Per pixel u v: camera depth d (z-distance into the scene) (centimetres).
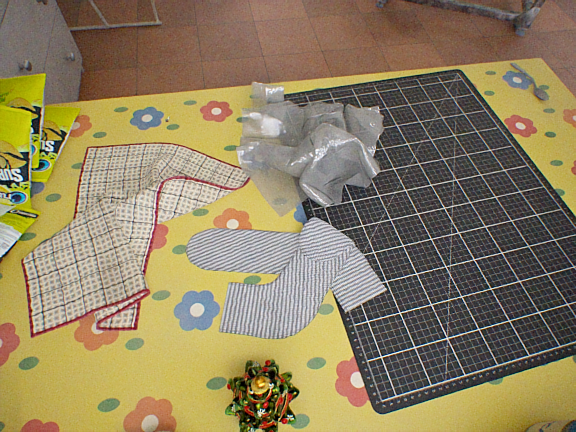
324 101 76.8
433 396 48.5
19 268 55.5
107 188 63.3
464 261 58.9
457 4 218.7
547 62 211.9
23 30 129.7
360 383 49.1
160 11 222.0
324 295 54.9
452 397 48.7
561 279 58.0
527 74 82.8
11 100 60.5
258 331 51.7
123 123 71.6
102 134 69.9
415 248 59.8
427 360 50.8
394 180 66.8
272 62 201.5
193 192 60.9
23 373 48.1
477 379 49.8
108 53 199.7
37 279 54.3
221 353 50.4
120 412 46.2
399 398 48.2
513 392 49.4
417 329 53.0
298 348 51.1
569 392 49.7
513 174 68.7
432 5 222.8
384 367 50.1
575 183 68.5
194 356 50.0
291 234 60.0
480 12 218.7
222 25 217.3
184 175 65.4
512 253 60.0
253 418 40.1
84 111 72.8
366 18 227.3
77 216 60.2
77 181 64.1
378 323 53.2
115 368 48.8
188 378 48.6
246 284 55.3
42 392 47.0
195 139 70.2
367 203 64.0
